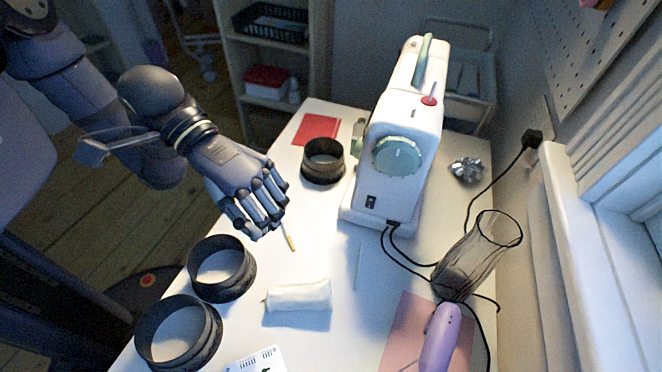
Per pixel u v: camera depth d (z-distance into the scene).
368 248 0.623
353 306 0.541
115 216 1.506
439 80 0.533
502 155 0.841
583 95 0.490
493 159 0.908
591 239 0.380
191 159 0.368
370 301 0.550
